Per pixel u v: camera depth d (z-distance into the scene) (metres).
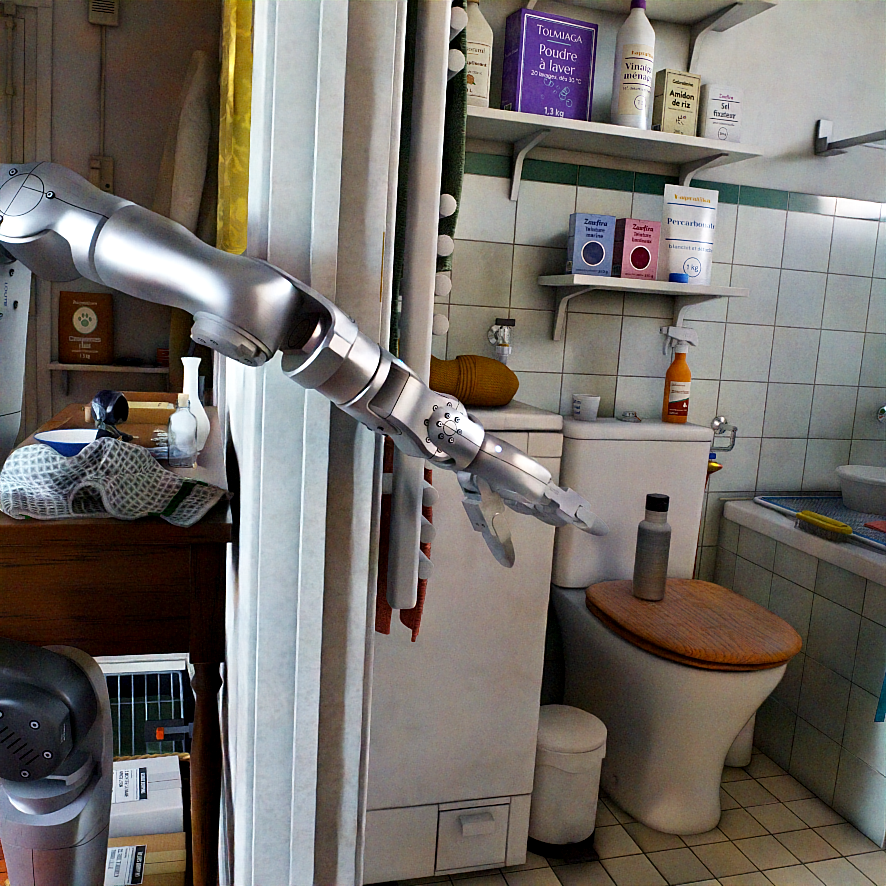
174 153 2.815
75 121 3.299
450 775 1.487
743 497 2.289
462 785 1.497
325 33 0.699
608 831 1.724
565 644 2.052
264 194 0.726
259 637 0.780
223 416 1.939
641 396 2.154
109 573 0.886
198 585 0.910
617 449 1.949
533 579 1.469
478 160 1.941
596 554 1.983
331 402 0.763
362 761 0.838
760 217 2.165
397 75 0.740
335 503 0.779
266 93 0.713
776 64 2.116
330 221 0.725
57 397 3.447
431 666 1.443
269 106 0.715
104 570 0.884
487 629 1.460
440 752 1.475
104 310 3.331
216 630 0.923
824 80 2.161
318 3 0.705
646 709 1.695
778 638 1.624
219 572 0.914
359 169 0.736
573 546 1.963
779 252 2.197
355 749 0.825
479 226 1.967
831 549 1.852
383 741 1.441
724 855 1.663
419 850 1.499
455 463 0.722
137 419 1.513
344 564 0.791
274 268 0.617
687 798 1.721
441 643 1.441
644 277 1.935
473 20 1.728
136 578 0.895
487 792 1.514
